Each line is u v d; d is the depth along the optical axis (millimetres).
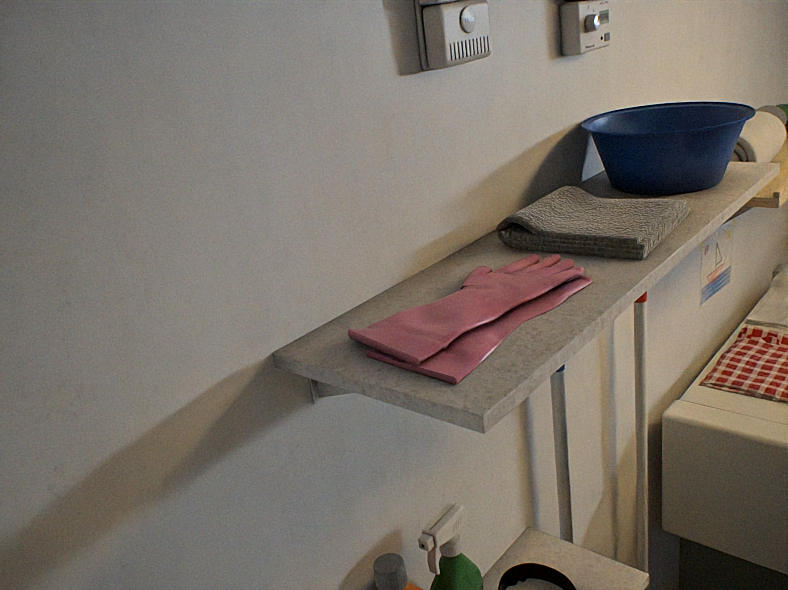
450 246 985
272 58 714
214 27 660
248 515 778
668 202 987
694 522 1655
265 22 701
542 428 1272
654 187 1102
